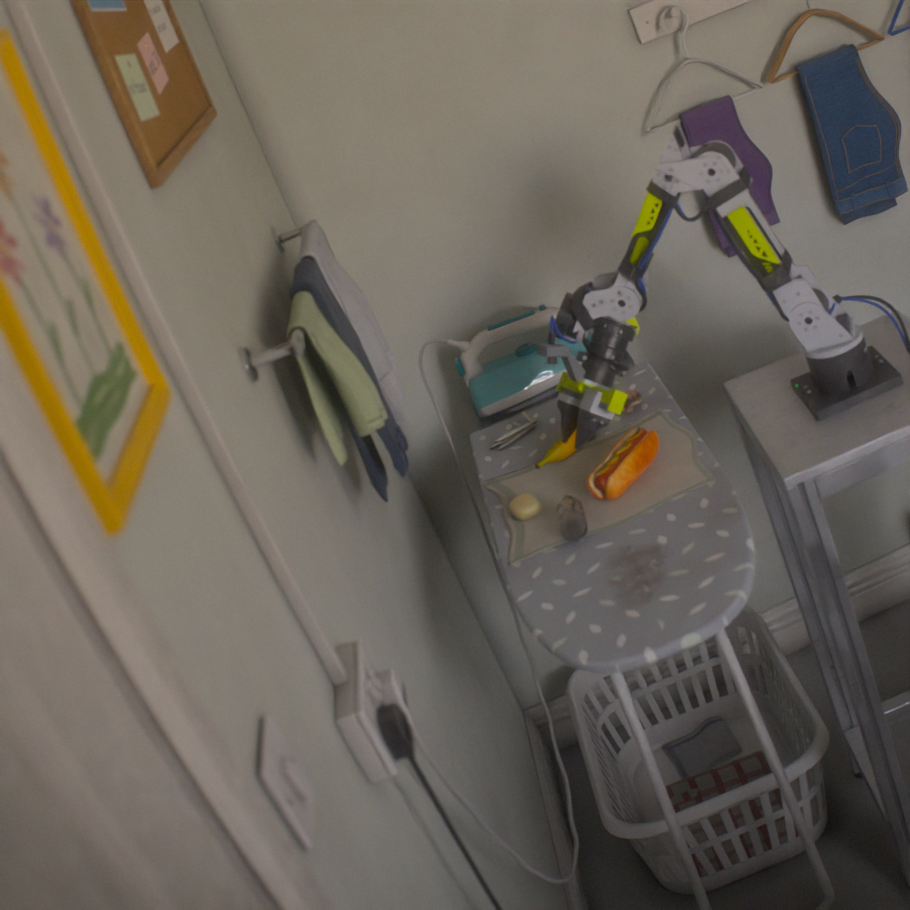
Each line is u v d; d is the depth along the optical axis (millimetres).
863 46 2454
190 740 780
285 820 915
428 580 2237
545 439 2202
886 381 1841
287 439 1575
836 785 2298
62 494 748
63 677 674
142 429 972
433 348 2559
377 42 2422
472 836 1588
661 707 2773
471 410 2594
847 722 2254
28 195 949
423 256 2518
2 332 792
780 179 2548
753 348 2620
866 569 2756
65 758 631
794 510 1746
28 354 796
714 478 1834
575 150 2499
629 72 2475
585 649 1549
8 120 954
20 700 619
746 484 2685
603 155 2506
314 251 1932
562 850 2283
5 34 996
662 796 1880
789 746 2457
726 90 2499
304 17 2400
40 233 944
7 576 663
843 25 2491
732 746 2516
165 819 712
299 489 1520
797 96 2514
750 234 1841
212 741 809
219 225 1710
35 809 573
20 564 687
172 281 1328
